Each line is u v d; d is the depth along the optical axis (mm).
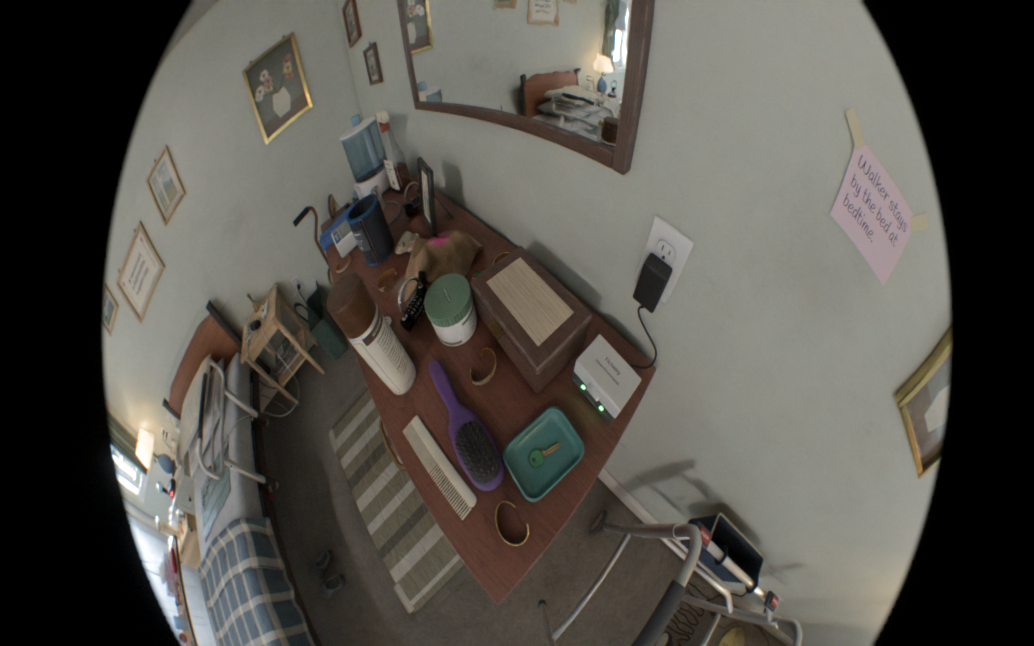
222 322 697
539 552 308
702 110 184
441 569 900
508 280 446
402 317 481
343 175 1207
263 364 1089
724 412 368
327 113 897
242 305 870
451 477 361
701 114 188
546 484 352
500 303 422
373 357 338
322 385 1362
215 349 674
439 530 995
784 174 138
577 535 987
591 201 395
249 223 751
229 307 771
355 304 274
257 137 575
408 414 416
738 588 569
